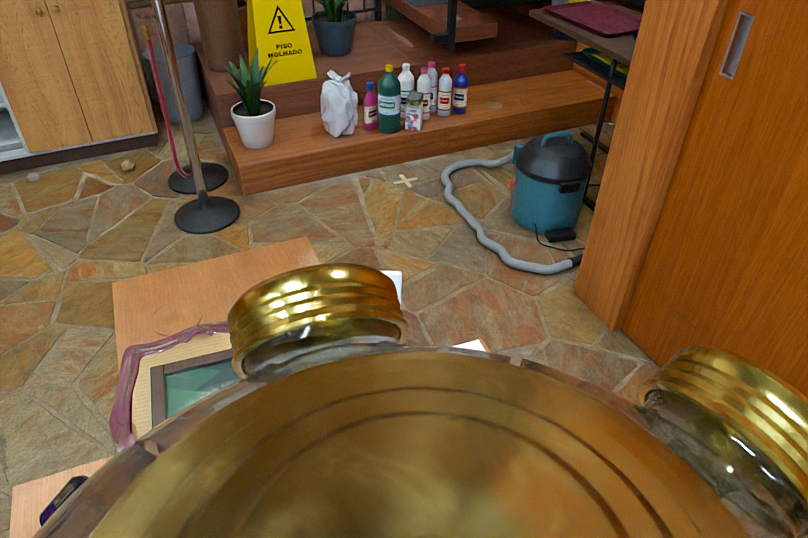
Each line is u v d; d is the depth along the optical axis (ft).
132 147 9.861
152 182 9.085
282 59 9.280
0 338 6.496
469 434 0.567
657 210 5.653
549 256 7.738
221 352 3.267
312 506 0.502
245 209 8.526
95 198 8.725
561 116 10.367
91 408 5.791
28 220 8.274
